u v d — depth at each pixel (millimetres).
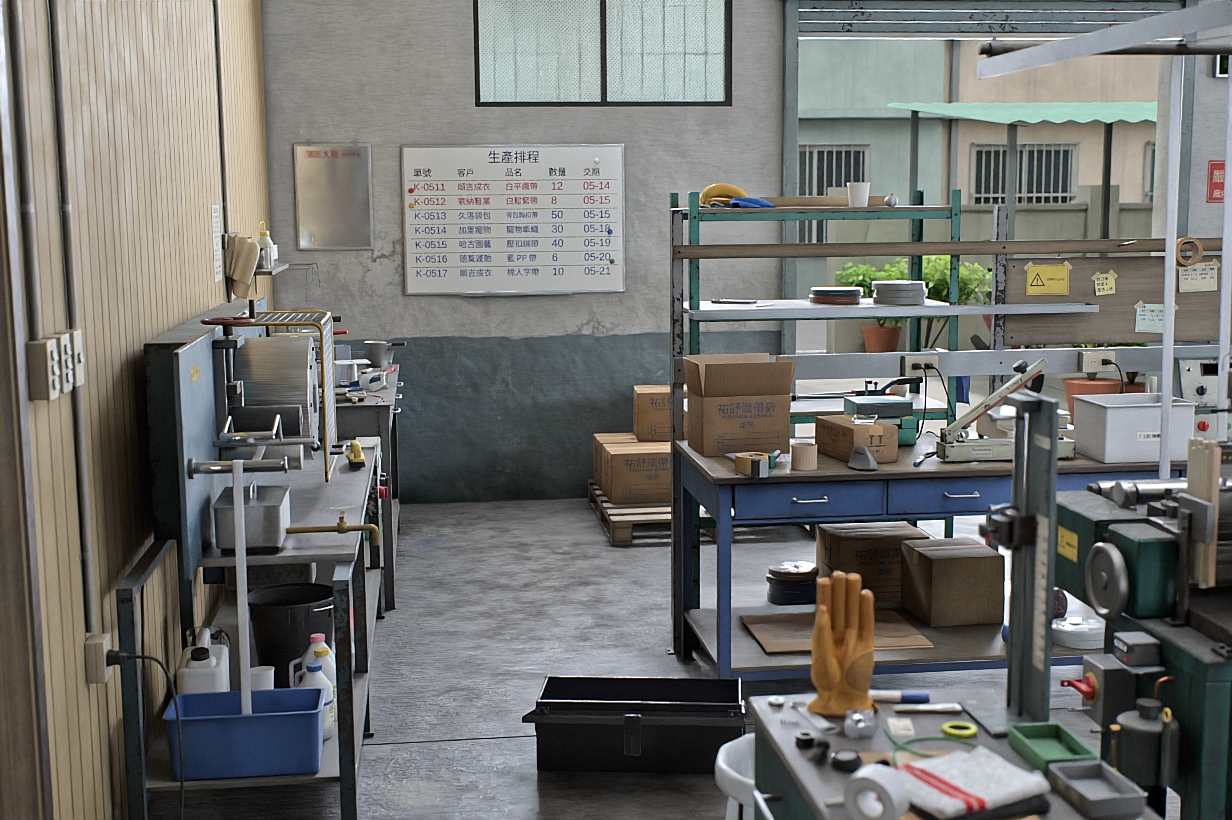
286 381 4699
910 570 5428
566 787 4324
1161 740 2732
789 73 8236
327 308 8172
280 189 8055
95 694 3637
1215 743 2714
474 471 8395
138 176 4365
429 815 4138
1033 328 5581
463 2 8038
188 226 5267
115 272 4003
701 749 4406
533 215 8224
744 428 5093
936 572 5229
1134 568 2952
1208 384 5206
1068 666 5392
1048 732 2411
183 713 4007
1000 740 2418
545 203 8223
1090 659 3001
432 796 4269
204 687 4098
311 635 4420
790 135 8283
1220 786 2727
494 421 8370
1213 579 2847
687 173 8312
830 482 4770
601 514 7792
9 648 3068
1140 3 8449
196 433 3935
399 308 8219
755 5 8231
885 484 4797
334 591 3772
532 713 4389
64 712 3330
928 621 5272
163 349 4155
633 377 8433
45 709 3138
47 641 3200
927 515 4829
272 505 3967
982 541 7346
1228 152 3413
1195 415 5164
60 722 3293
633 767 4430
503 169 8170
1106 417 4866
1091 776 2246
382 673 5381
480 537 7531
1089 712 3008
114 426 3937
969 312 5432
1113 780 2208
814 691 5142
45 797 3121
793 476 4735
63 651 3338
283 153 8031
